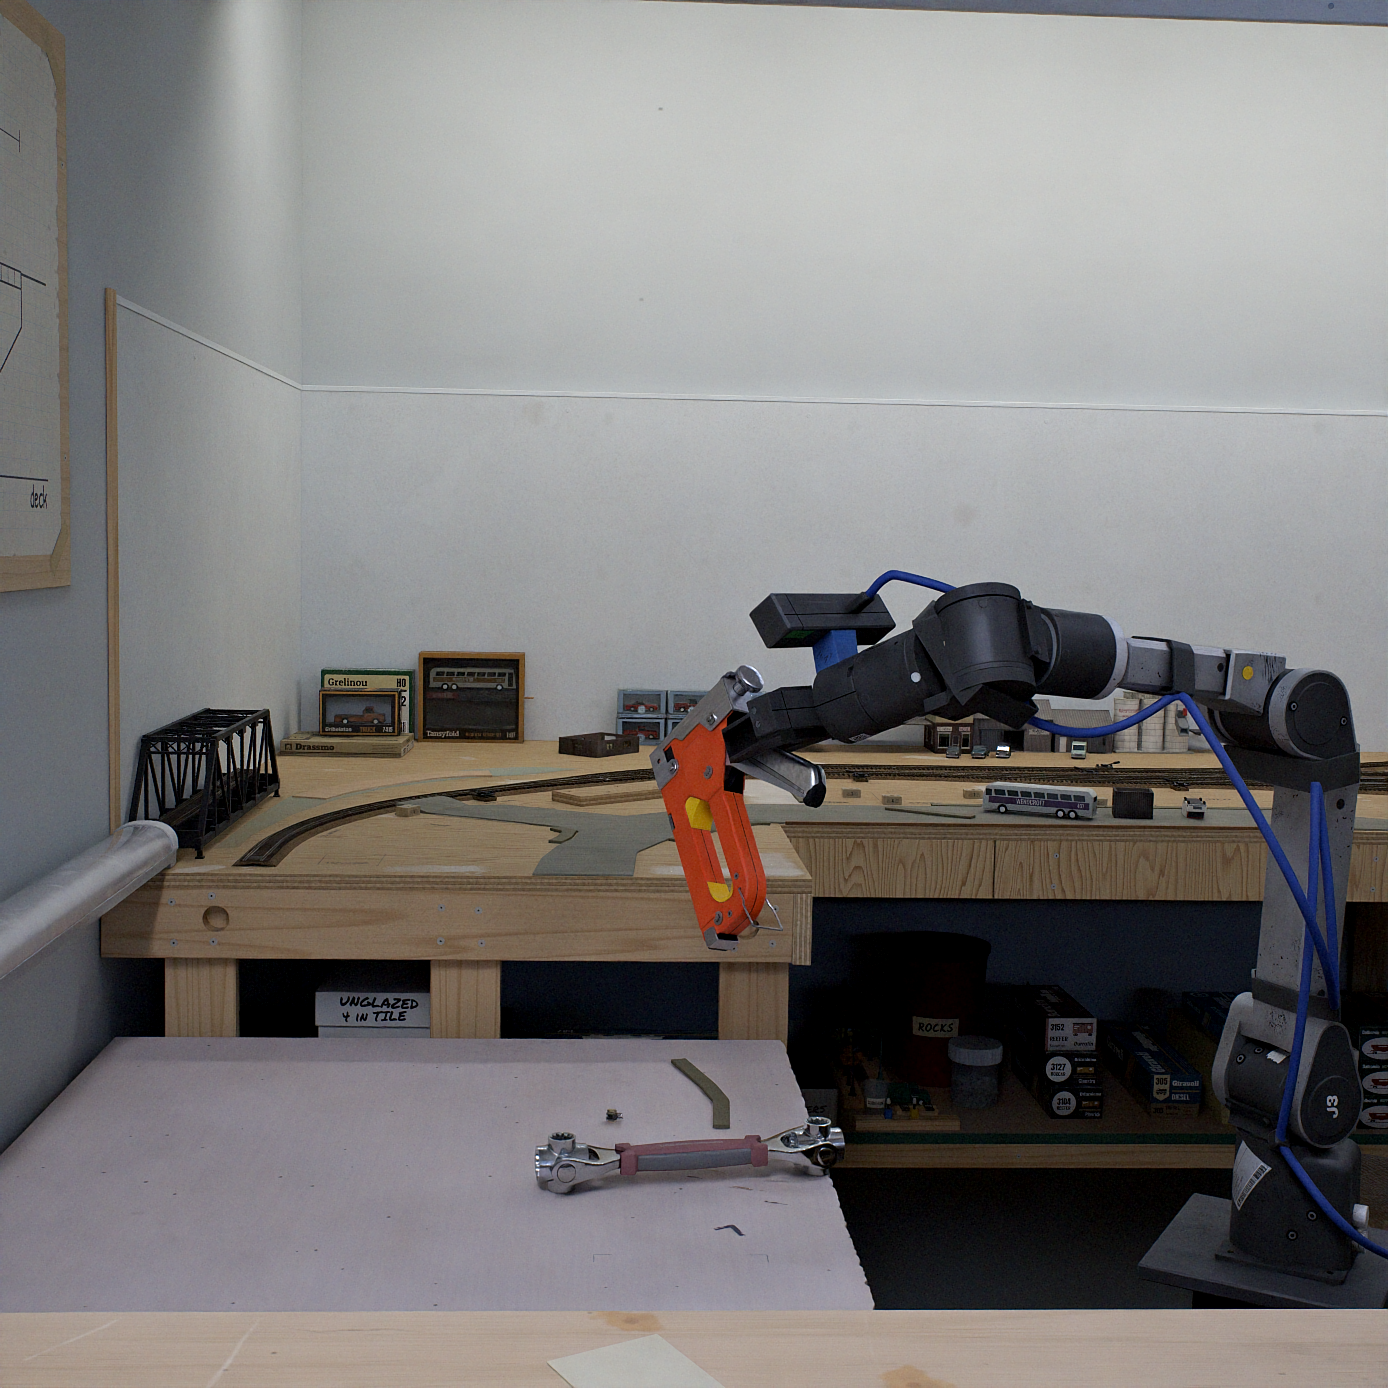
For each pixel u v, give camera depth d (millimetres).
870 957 3056
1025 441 2971
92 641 1750
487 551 2942
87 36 1702
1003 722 1159
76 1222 1306
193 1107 1570
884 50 2925
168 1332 768
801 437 2951
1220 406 3004
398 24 2883
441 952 1805
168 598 2038
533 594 2952
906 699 1182
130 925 1787
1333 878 1278
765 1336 776
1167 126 2959
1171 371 2995
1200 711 1297
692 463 2946
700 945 1818
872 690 1193
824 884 2160
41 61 1546
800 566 2970
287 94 2759
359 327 2922
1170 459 2985
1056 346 2981
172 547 2054
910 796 2412
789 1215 1347
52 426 1593
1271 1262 1286
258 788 2223
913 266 2958
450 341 2931
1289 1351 771
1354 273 2996
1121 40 2943
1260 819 1158
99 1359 742
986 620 1141
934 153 2944
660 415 2937
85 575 1723
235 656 2415
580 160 2916
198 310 2181
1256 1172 1294
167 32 2008
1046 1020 2625
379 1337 767
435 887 1799
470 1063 1715
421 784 2434
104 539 1787
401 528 2932
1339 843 1277
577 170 2917
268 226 2621
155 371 1964
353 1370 737
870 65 2926
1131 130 2957
